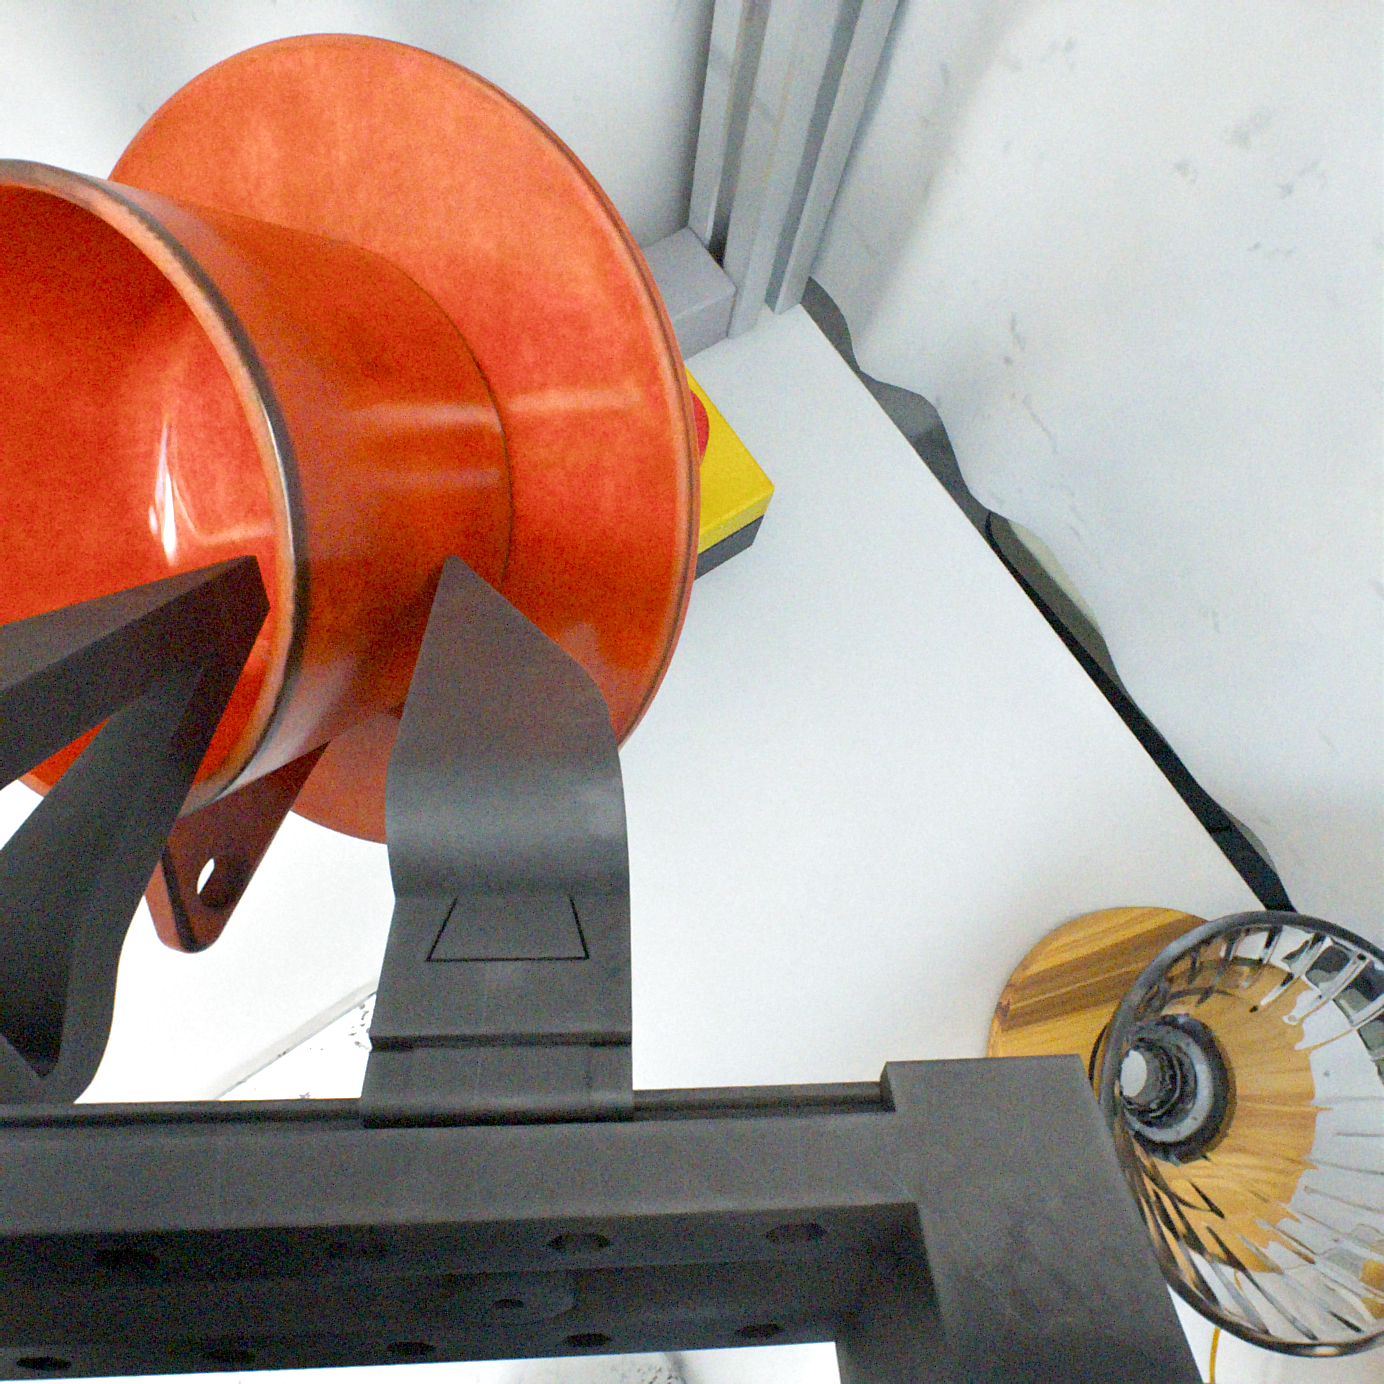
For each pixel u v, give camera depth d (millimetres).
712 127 327
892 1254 67
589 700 90
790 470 397
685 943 345
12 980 103
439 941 73
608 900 77
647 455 147
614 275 141
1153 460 320
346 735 189
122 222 109
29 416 159
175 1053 320
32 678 93
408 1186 61
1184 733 369
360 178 154
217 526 180
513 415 154
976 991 350
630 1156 63
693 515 149
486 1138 63
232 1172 61
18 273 140
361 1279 77
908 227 339
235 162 163
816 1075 337
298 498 112
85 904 106
